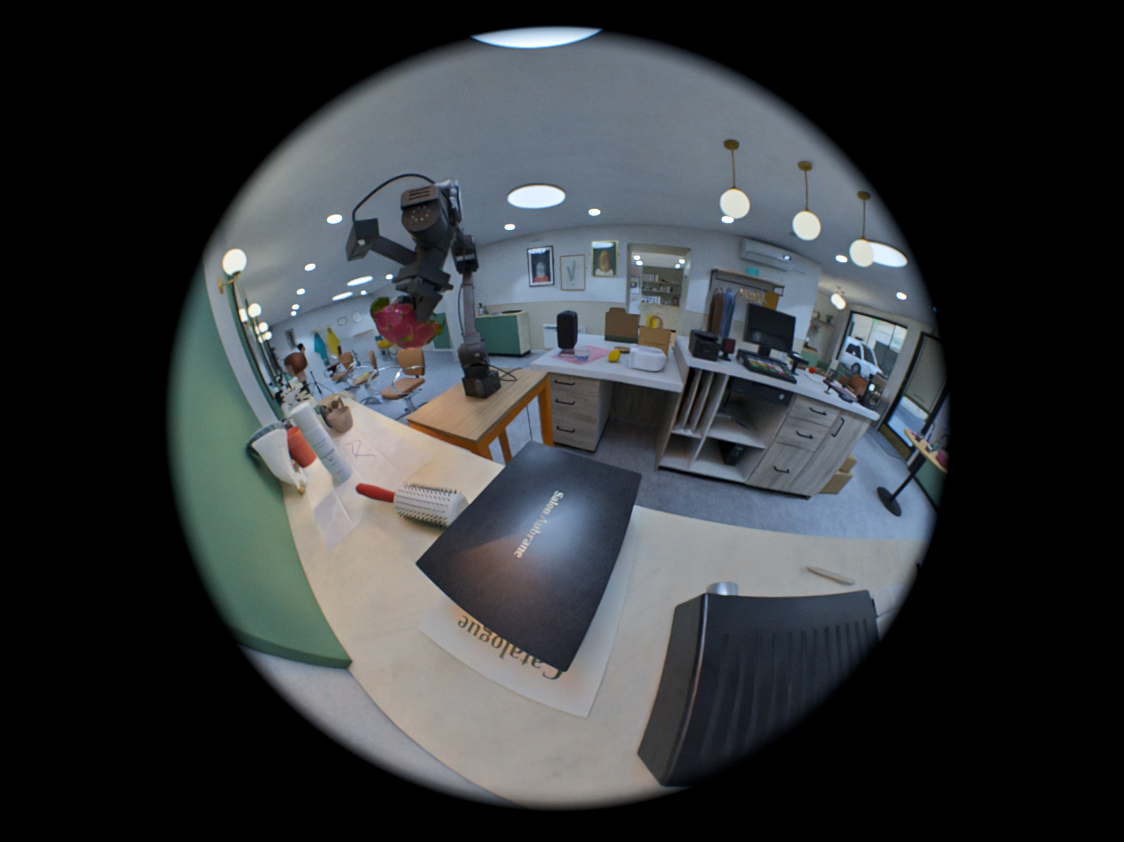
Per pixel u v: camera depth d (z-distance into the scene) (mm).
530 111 405
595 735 68
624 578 209
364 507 298
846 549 135
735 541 233
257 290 830
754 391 881
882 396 1238
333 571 183
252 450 191
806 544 183
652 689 104
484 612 118
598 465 248
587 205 1739
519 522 188
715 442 1570
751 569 190
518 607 123
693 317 2654
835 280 1374
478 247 3262
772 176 448
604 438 1856
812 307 1609
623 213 1898
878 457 988
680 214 1618
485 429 518
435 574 139
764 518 998
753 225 1253
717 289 2120
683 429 1271
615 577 211
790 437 877
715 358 930
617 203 1624
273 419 593
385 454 428
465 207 1504
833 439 708
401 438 482
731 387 939
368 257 1995
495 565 152
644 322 6493
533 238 2869
